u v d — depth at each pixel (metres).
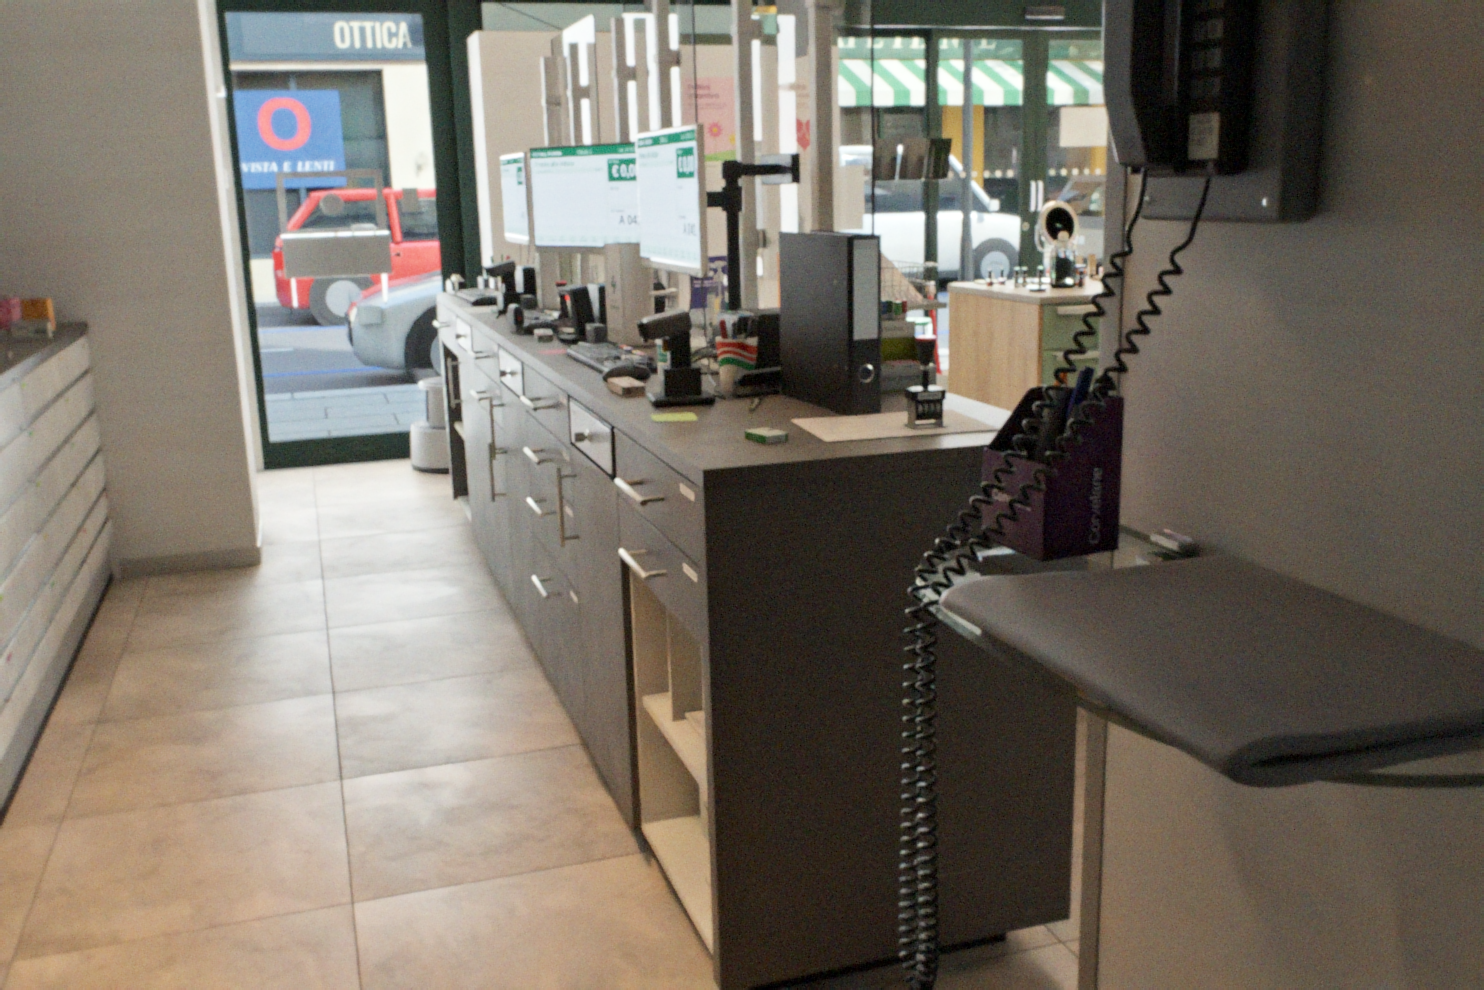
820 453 2.087
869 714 2.166
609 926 2.529
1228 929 1.099
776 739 2.124
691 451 2.130
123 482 4.870
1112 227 1.158
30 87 4.522
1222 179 0.970
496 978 2.371
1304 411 0.959
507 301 4.545
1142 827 1.205
